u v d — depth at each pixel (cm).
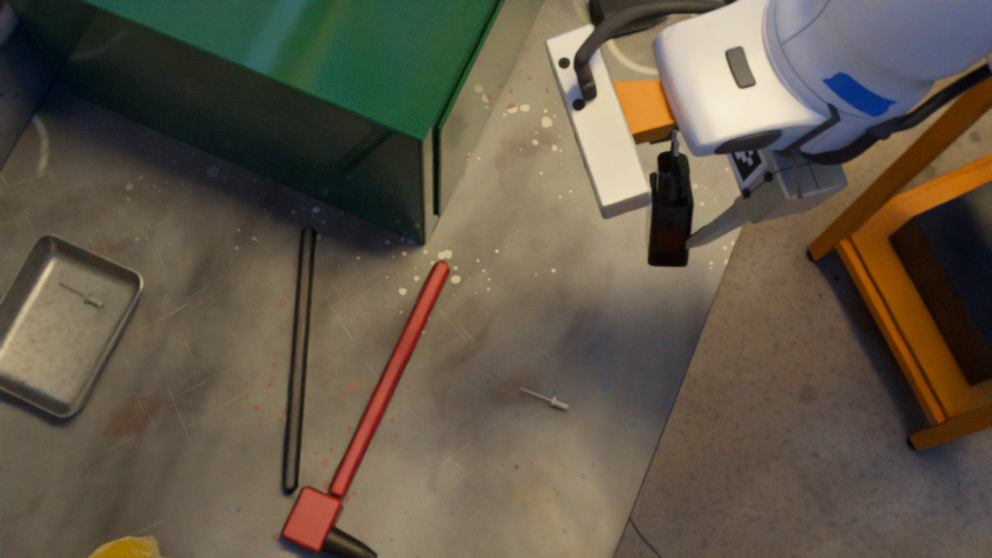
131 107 90.8
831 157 54.4
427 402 88.8
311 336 89.8
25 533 84.2
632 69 98.2
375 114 71.8
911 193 174.5
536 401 89.3
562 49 53.0
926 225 160.4
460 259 92.3
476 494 87.0
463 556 85.6
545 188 94.5
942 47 44.7
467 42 73.6
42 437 86.3
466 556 85.6
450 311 91.0
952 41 44.2
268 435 87.4
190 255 91.2
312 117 75.6
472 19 74.1
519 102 96.6
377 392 86.9
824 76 49.7
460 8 74.3
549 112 96.5
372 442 87.7
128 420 87.1
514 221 93.5
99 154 93.2
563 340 90.8
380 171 80.1
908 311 167.2
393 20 73.8
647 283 92.6
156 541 84.1
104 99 91.9
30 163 92.7
